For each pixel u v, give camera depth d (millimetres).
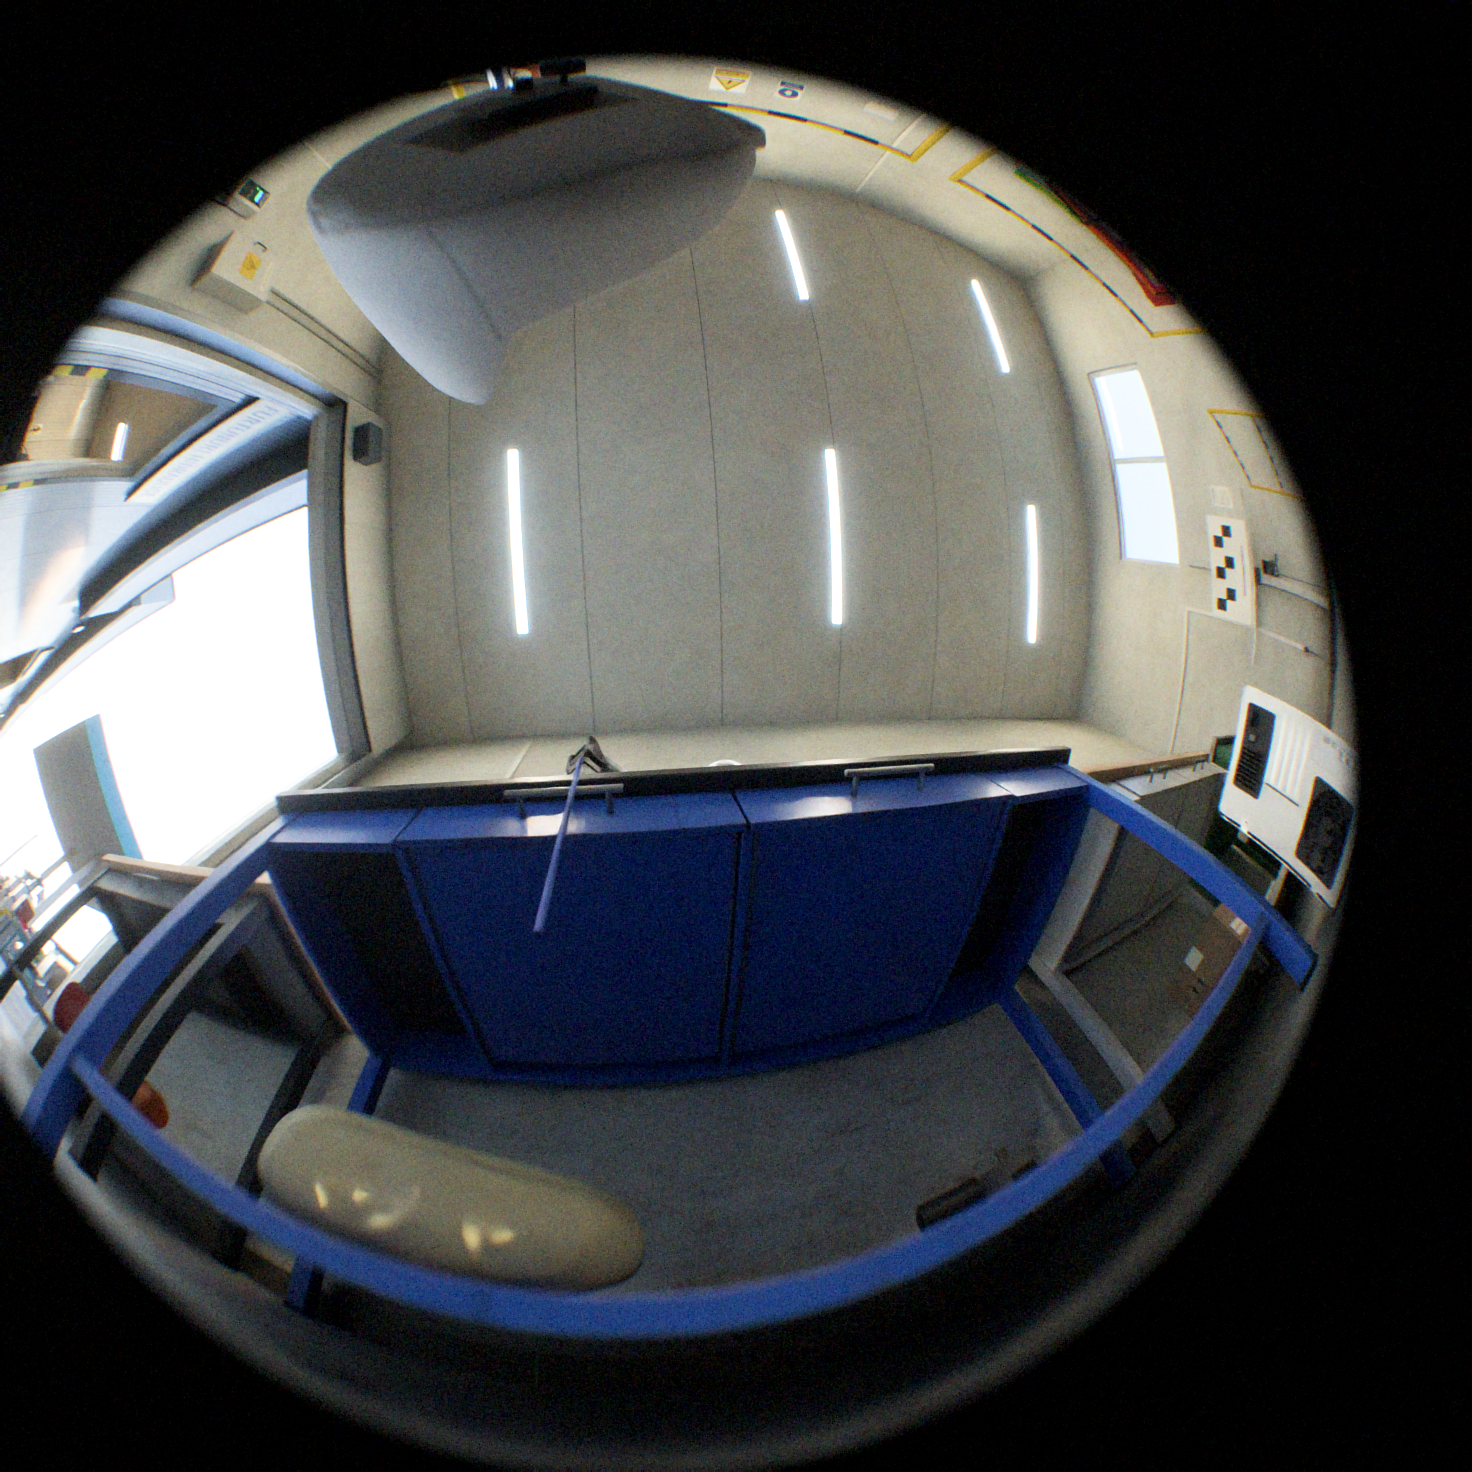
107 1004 183
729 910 654
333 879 743
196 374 772
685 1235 501
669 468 2822
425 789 684
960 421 2549
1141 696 2581
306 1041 769
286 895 621
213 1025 788
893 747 2886
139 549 2206
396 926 784
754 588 3167
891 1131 636
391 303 286
